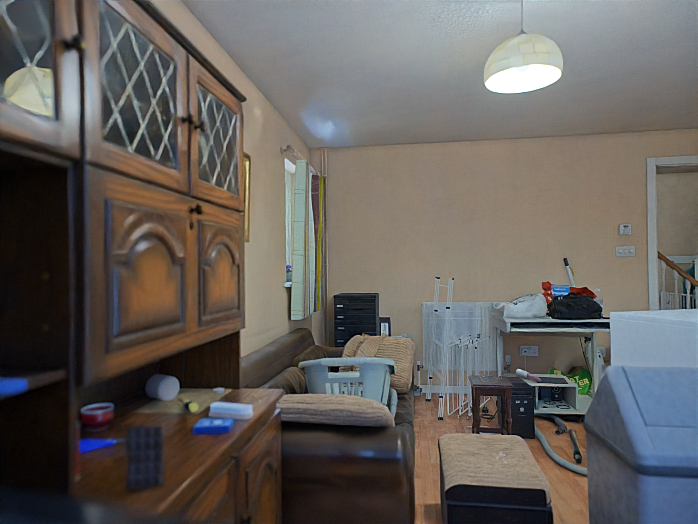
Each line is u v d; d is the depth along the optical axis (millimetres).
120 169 1029
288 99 3269
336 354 3630
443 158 4444
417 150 4475
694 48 2635
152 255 1132
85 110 928
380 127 3941
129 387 1611
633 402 1398
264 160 3186
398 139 4317
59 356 911
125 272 1029
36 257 919
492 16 2237
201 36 2270
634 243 4226
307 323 4390
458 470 1865
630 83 3103
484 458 2015
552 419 3660
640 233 4221
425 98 3284
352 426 1905
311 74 2856
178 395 1682
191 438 1261
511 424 3029
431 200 4454
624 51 2640
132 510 363
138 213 1078
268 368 2546
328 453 1754
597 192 4269
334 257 4567
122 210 1020
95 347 942
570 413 3528
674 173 6191
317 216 4284
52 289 914
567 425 3524
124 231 1032
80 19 929
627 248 4224
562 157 4309
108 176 988
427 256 4454
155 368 1770
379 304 4507
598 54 2667
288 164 3949
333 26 2300
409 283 4473
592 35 2447
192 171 1359
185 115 1325
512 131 4125
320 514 1832
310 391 2258
